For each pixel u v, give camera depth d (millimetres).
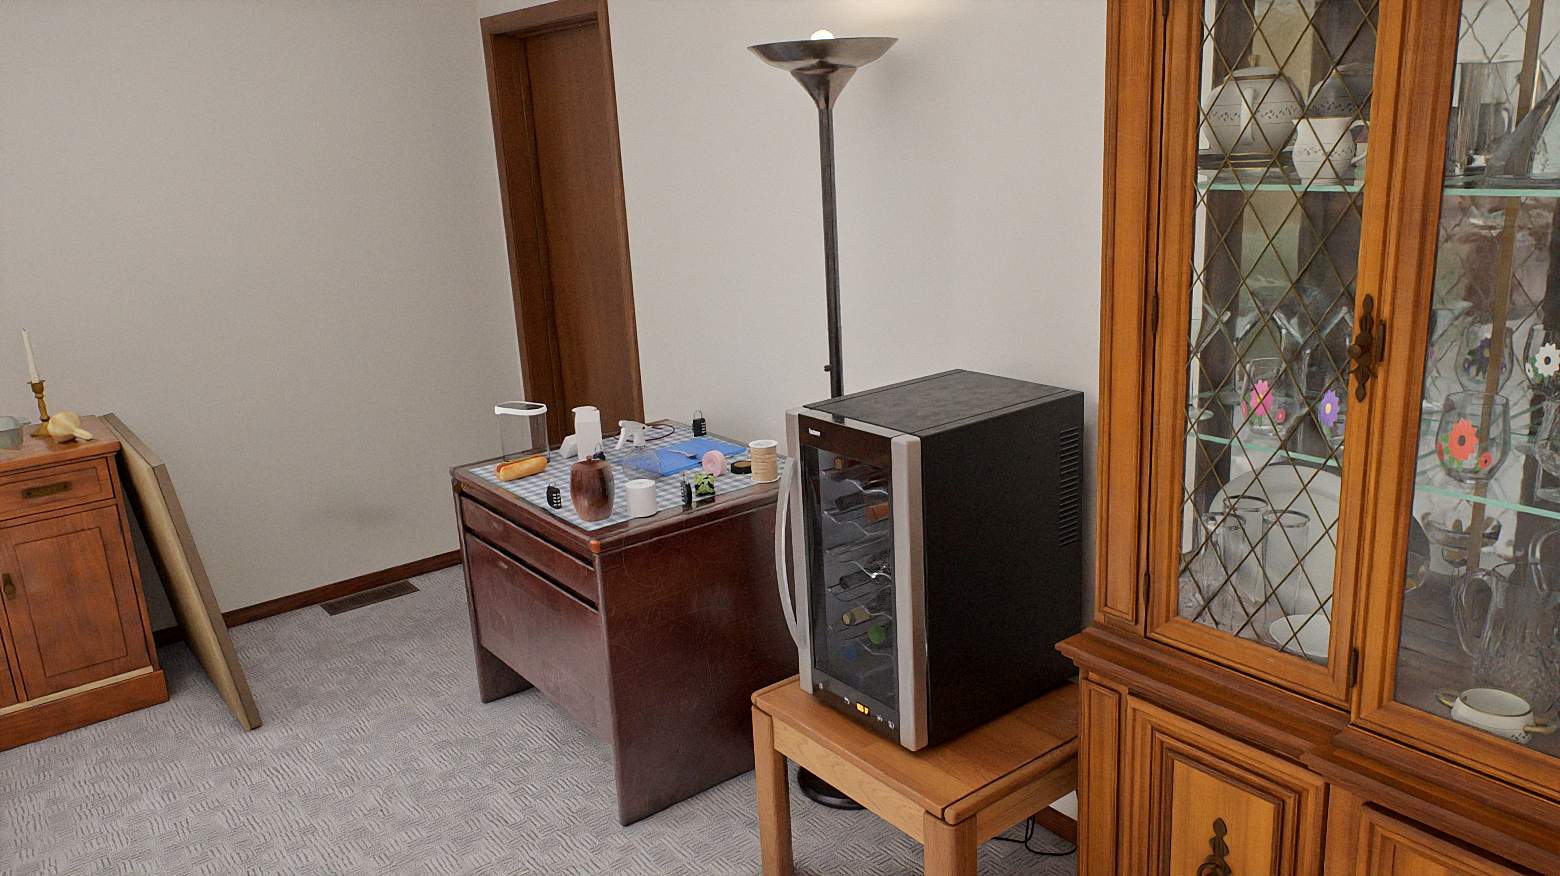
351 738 3440
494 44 4365
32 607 3461
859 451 2212
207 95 3928
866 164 2872
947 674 2284
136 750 3444
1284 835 1816
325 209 4220
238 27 3948
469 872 2789
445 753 3327
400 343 4472
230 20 3930
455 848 2885
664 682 2918
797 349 3250
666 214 3648
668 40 3444
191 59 3881
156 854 2934
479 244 4592
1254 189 1691
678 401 3823
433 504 4670
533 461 3261
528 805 3049
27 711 3500
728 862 2771
